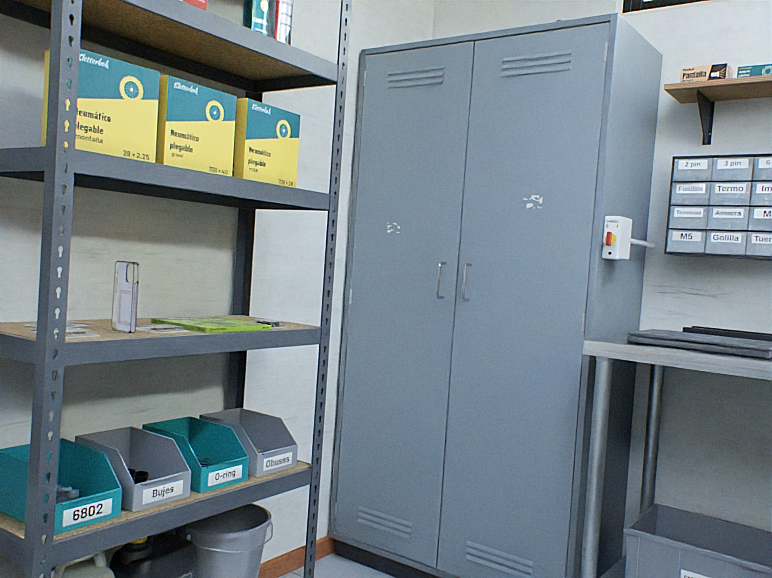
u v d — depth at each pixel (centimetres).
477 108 229.6
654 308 242.9
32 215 167.9
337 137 195.3
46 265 134.3
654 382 234.7
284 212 233.8
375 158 252.6
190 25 154.7
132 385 192.9
